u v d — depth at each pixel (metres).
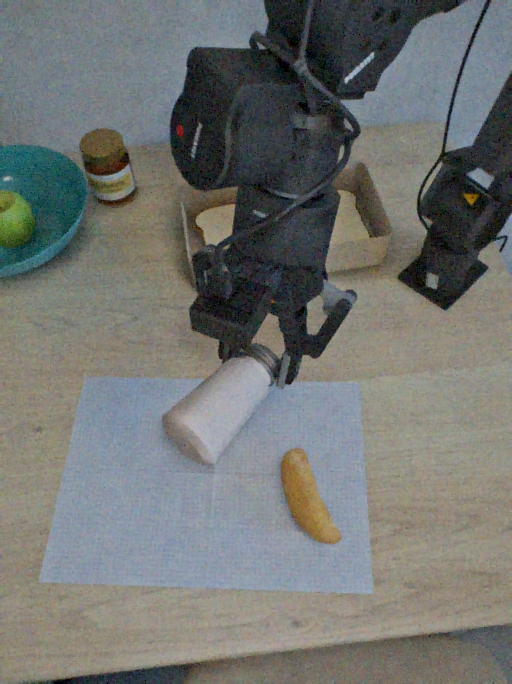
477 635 1.209
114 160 0.799
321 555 0.586
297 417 0.670
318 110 0.372
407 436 0.655
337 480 0.628
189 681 0.769
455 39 0.867
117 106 0.901
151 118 0.925
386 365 0.705
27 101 0.878
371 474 0.632
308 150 0.370
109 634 0.551
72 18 0.783
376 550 0.588
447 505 0.612
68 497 0.623
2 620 0.559
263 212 0.390
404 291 0.766
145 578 0.578
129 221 0.844
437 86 0.931
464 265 0.709
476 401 0.677
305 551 0.589
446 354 0.712
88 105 0.894
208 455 0.444
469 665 0.773
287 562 0.583
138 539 0.598
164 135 0.954
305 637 0.547
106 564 0.585
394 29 0.328
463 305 0.752
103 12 0.781
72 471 0.639
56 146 0.950
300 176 0.380
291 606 0.562
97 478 0.634
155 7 0.782
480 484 0.623
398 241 0.814
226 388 0.460
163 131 0.948
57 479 0.635
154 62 0.847
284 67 0.359
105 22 0.792
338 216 0.801
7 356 0.722
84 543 0.597
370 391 0.687
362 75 0.338
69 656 0.542
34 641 0.549
